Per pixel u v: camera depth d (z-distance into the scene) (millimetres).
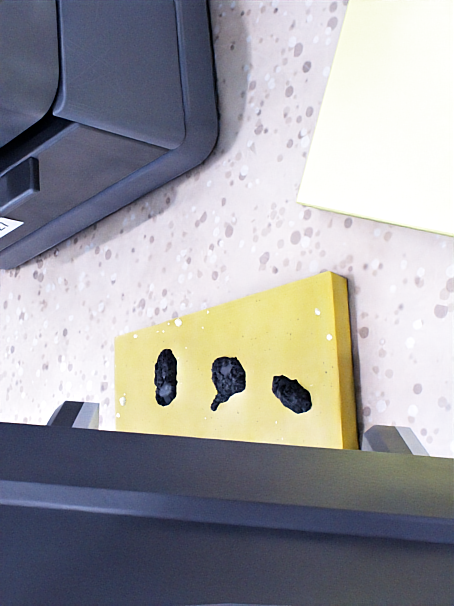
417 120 305
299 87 358
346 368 320
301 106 356
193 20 385
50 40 343
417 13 311
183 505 152
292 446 172
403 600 133
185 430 365
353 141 322
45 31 343
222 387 351
